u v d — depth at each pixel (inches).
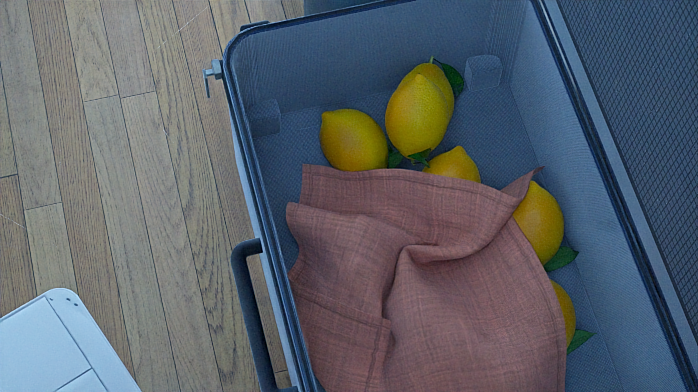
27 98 77.82
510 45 53.92
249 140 47.29
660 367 44.87
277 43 50.52
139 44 79.76
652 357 45.47
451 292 49.27
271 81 52.79
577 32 47.27
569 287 51.68
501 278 49.95
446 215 51.19
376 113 55.43
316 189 53.43
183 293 71.91
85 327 53.60
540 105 52.14
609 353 50.22
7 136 76.56
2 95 77.90
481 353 47.27
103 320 71.10
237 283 49.07
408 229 52.16
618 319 48.30
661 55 41.37
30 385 52.09
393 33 52.00
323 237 49.90
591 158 47.26
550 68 49.74
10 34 80.01
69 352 52.80
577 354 50.34
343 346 49.79
